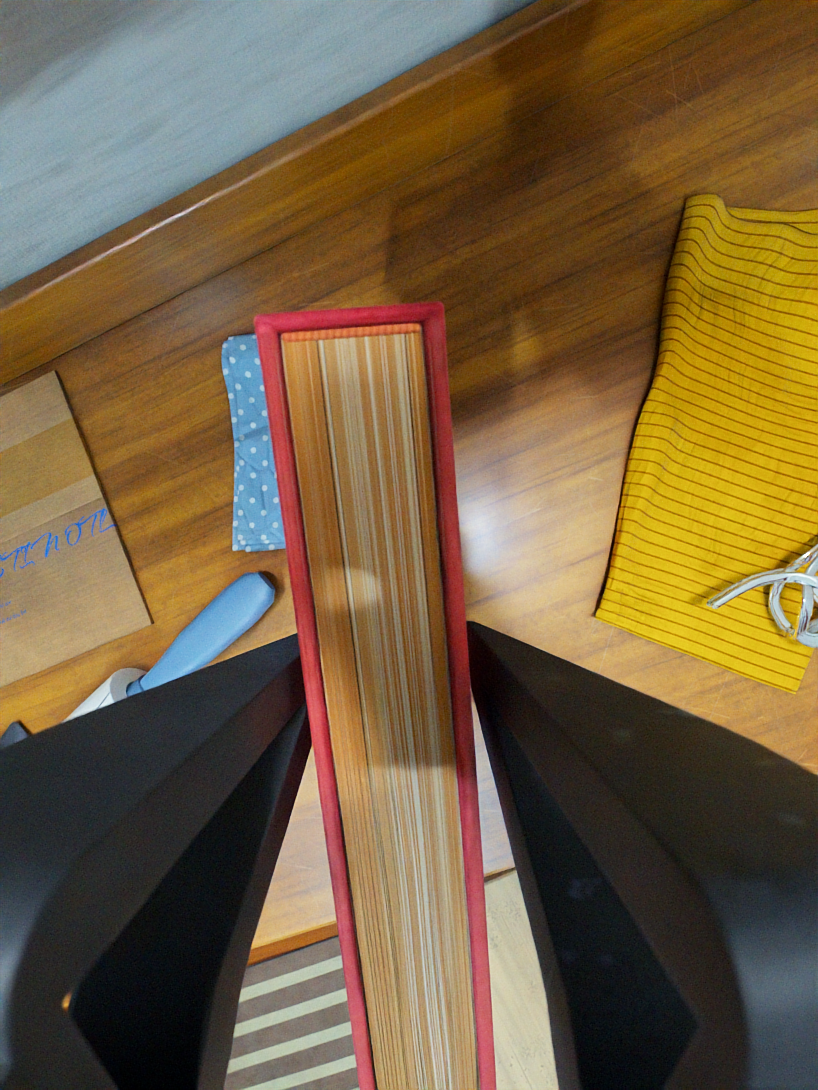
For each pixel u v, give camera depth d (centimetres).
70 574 36.4
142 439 35.8
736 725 31.0
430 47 26.6
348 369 6.6
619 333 31.5
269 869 7.2
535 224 32.0
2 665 37.2
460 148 32.1
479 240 32.5
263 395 34.1
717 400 30.6
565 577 32.2
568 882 6.4
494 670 8.1
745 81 30.3
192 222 29.6
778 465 30.3
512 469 32.5
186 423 35.4
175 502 35.6
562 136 31.7
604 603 30.6
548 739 5.7
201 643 32.0
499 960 37.4
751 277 30.1
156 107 24.2
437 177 32.8
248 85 24.9
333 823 8.1
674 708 5.7
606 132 31.4
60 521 36.4
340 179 30.8
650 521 31.1
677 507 31.0
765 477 30.4
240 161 28.3
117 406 36.0
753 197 30.3
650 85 31.0
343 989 123.5
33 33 19.9
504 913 37.2
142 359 35.7
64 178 25.8
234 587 31.8
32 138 23.4
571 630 32.2
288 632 34.7
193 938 6.0
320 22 23.4
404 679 7.9
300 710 8.6
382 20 24.4
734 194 30.5
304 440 6.8
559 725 5.4
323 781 7.9
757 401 30.4
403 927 9.2
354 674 7.8
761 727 30.8
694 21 29.7
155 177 27.7
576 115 31.6
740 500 30.6
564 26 26.7
